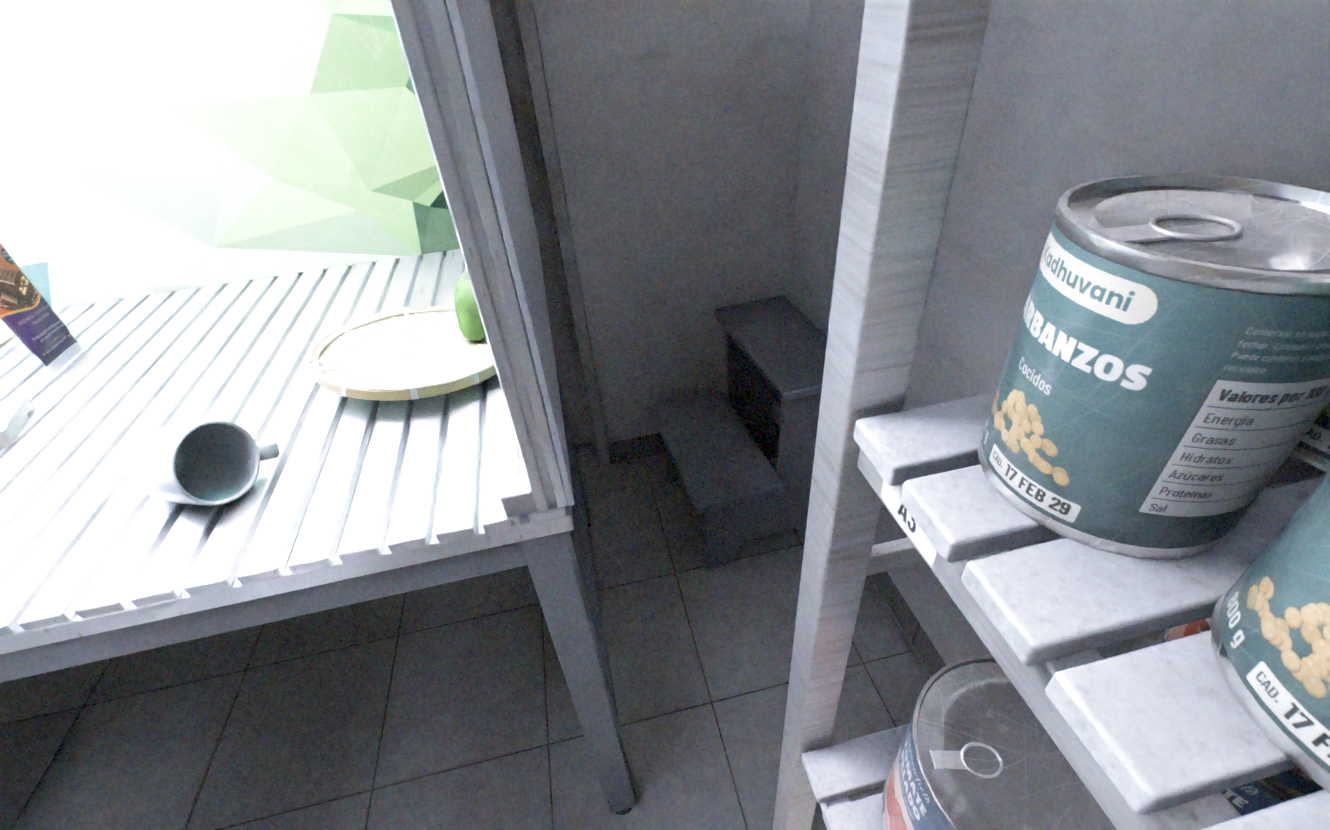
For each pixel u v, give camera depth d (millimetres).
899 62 220
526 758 1127
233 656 1347
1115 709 188
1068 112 654
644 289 1468
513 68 1228
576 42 1134
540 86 1164
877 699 1171
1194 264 173
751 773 1080
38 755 1196
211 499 585
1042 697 219
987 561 236
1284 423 191
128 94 890
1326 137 443
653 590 1412
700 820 1026
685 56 1188
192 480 623
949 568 265
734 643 1288
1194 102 527
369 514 573
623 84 1194
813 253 1380
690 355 1613
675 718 1168
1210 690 191
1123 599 219
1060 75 655
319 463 647
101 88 879
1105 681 196
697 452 1418
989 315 836
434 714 1208
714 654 1271
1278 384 181
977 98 783
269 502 596
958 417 309
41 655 536
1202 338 181
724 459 1391
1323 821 162
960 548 247
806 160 1326
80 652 545
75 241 984
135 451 563
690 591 1402
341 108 960
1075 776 397
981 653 1008
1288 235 193
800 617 476
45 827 1088
